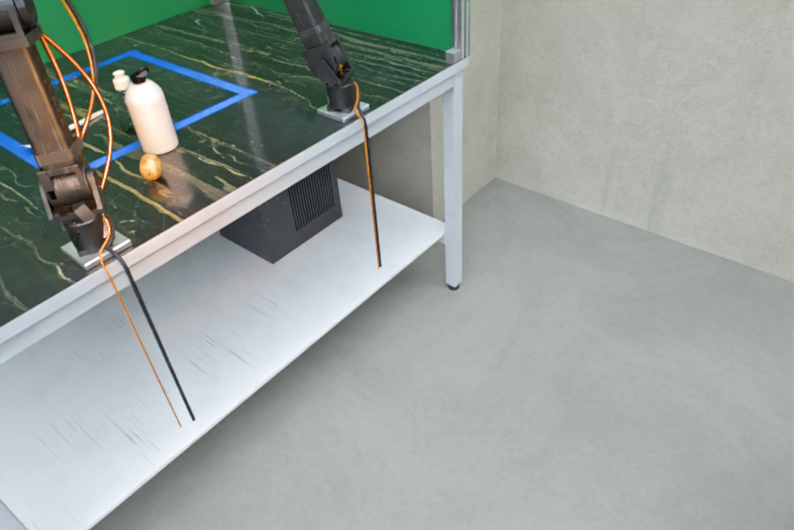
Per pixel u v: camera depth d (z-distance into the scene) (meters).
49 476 1.319
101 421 1.425
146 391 1.486
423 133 2.088
